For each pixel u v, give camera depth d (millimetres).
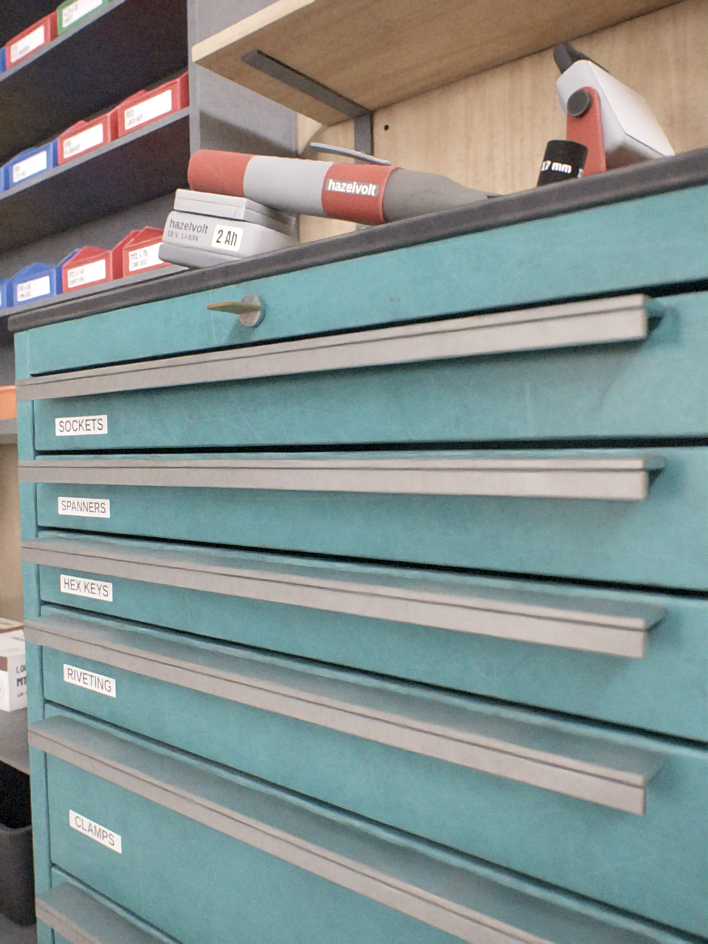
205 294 582
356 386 496
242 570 522
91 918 689
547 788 387
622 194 379
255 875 577
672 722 379
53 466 670
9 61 1332
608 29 876
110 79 1361
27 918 1155
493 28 875
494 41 903
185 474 555
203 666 553
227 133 1067
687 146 829
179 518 615
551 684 419
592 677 405
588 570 404
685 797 377
